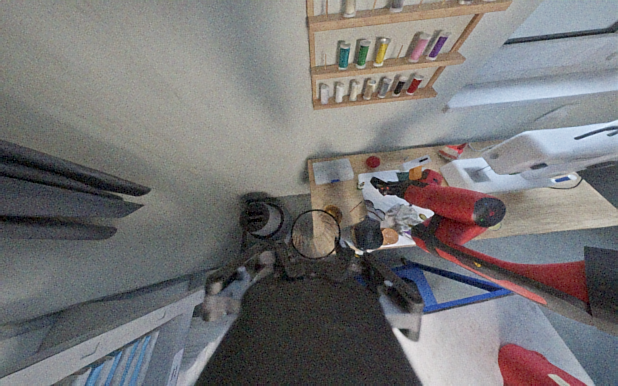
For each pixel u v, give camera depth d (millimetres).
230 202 1089
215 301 68
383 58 319
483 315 423
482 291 1007
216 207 933
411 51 343
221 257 927
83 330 328
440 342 403
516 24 314
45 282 337
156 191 593
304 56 332
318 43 312
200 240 781
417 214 530
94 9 242
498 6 250
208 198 873
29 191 265
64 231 324
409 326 68
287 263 85
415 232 352
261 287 69
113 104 394
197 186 801
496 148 424
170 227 632
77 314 342
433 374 376
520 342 394
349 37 308
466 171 531
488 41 339
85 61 304
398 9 247
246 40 297
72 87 347
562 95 490
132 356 274
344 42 298
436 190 321
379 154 693
